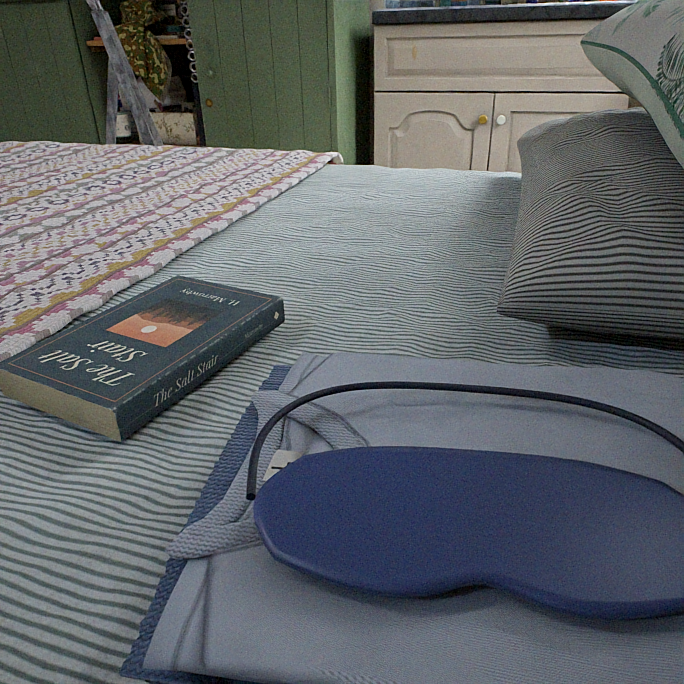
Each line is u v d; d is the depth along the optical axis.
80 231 0.766
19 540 0.311
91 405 0.379
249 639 0.203
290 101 2.016
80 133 2.285
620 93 1.909
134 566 0.296
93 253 0.682
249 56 1.974
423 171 1.118
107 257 0.668
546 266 0.450
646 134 0.627
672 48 0.437
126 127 2.330
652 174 0.514
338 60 1.947
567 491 0.249
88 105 2.224
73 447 0.389
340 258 0.695
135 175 1.067
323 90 1.974
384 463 0.267
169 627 0.212
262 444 0.286
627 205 0.481
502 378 0.349
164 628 0.212
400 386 0.329
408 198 0.949
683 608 0.200
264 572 0.231
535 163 0.685
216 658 0.198
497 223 0.819
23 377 0.407
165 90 2.173
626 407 0.318
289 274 0.649
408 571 0.214
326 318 0.559
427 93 2.064
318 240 0.763
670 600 0.201
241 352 0.481
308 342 0.514
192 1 1.930
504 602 0.214
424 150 2.160
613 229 0.450
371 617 0.209
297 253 0.714
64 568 0.296
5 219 0.826
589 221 0.470
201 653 0.204
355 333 0.526
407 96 2.087
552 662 0.191
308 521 0.237
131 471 0.363
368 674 0.190
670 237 0.441
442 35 1.963
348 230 0.786
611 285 0.434
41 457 0.379
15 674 0.247
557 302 0.445
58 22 2.095
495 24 1.905
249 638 0.204
